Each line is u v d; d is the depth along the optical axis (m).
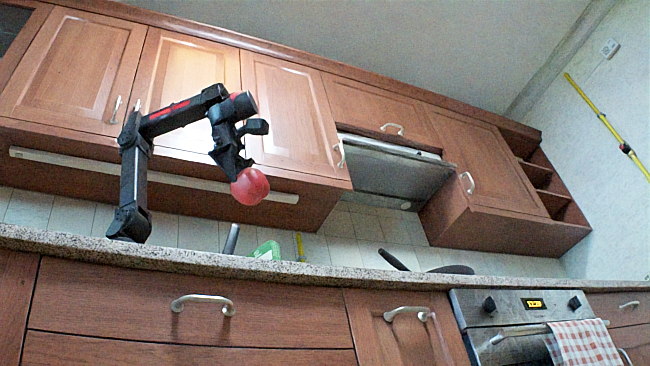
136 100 1.416
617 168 2.236
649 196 2.029
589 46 2.503
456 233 2.020
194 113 1.074
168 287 0.763
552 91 2.749
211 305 0.777
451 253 2.088
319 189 1.612
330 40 2.384
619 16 2.309
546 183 2.672
